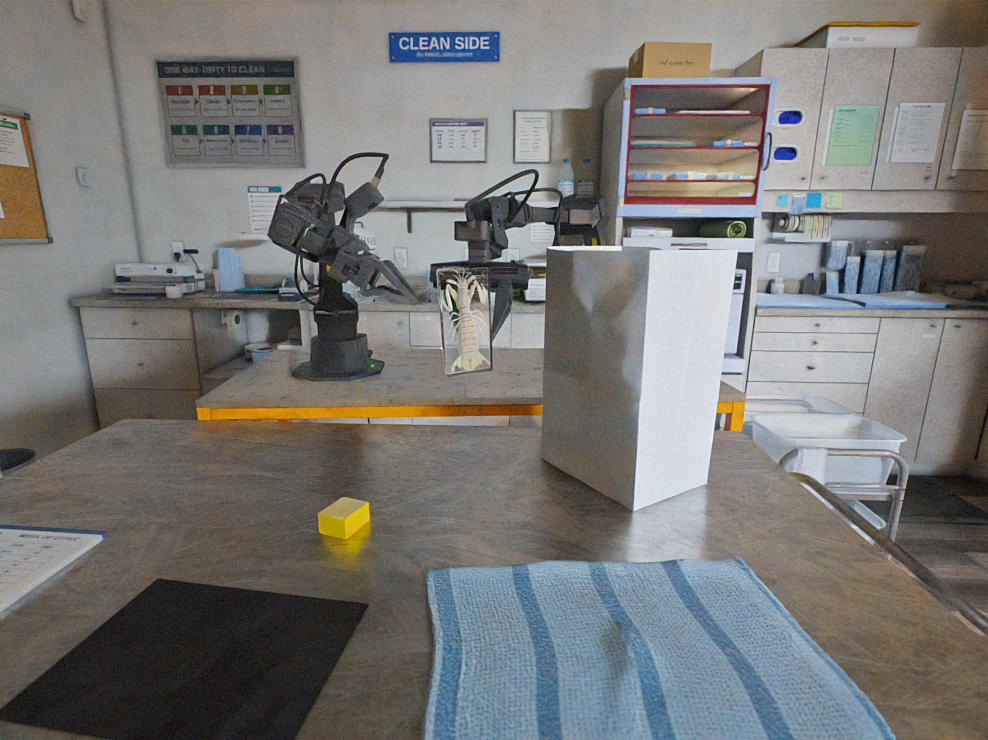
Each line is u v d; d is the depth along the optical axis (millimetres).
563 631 483
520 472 812
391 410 1062
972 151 2640
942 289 2976
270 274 3273
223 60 2976
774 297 2884
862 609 519
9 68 2402
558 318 767
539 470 819
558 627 488
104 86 2965
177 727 390
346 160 764
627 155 2509
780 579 563
